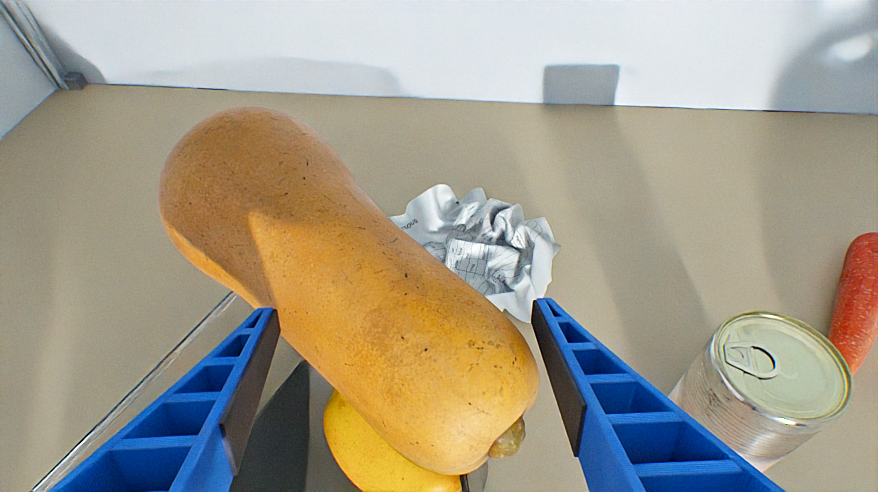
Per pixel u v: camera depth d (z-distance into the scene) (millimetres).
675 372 417
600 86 644
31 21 662
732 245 502
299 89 699
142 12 641
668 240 509
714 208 536
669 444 97
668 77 625
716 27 574
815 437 380
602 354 115
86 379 429
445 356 118
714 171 573
